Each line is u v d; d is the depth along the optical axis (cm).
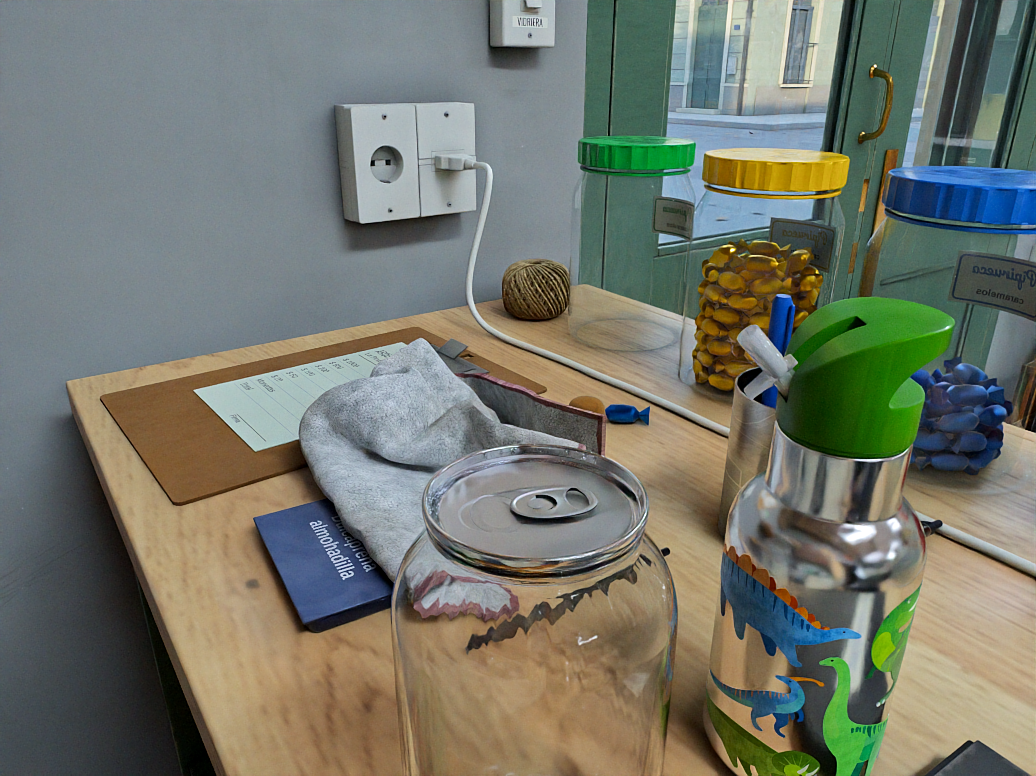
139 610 86.6
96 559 81.9
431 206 87.0
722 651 29.9
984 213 46.1
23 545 77.2
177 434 59.1
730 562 28.6
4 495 74.8
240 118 76.3
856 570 25.3
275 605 40.8
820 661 26.6
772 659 27.5
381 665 36.7
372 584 40.7
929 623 39.6
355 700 34.6
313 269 85.7
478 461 24.2
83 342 74.5
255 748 32.2
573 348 78.6
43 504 77.1
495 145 94.2
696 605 40.9
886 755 32.0
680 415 63.3
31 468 75.4
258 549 45.5
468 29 87.3
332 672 36.2
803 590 25.9
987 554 45.0
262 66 75.9
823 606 25.8
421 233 92.1
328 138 82.0
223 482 52.3
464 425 50.3
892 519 26.1
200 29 71.8
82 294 73.1
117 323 75.7
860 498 25.4
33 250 69.7
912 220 49.4
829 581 25.4
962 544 46.3
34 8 64.2
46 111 67.0
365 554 43.2
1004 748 32.3
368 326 85.1
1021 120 169.7
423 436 50.2
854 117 134.2
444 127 84.9
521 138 96.0
